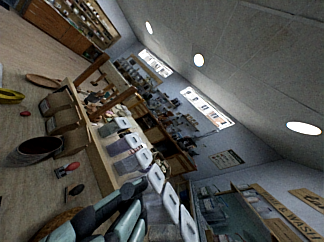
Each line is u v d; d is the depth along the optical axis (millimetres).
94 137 383
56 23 2255
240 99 1551
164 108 2904
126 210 72
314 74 701
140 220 78
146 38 2891
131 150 660
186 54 1826
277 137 1522
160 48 2607
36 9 1963
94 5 2481
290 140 1353
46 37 2233
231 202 1440
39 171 249
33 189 222
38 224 196
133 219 68
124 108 1181
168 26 1632
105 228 267
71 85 511
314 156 1231
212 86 1935
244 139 2064
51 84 485
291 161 1669
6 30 1398
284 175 1491
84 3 2381
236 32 897
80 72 2289
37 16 2048
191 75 2323
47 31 2312
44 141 231
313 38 592
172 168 1940
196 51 1548
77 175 304
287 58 752
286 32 659
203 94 2534
